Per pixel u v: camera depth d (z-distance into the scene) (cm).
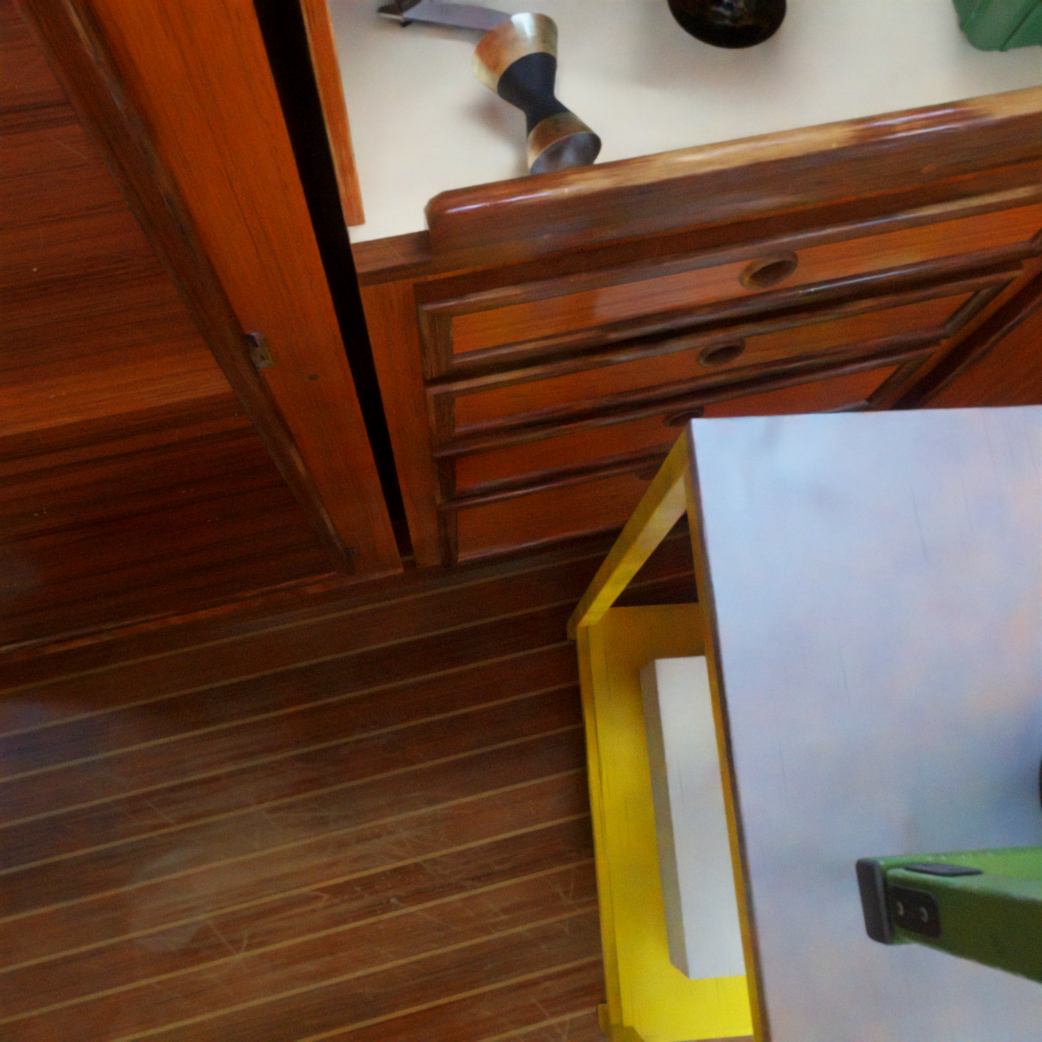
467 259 54.7
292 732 132.3
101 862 125.9
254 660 135.0
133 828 127.4
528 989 124.3
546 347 68.7
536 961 125.3
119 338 58.8
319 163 132.0
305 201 52.3
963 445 62.7
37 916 123.5
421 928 125.7
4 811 127.1
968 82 59.6
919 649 58.3
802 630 58.3
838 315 76.5
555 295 61.5
